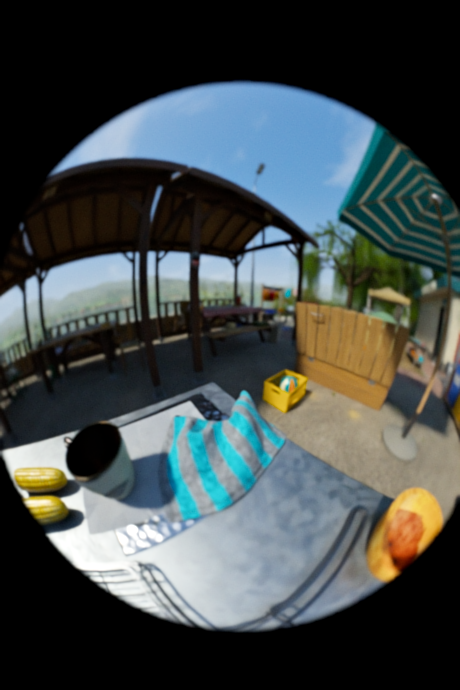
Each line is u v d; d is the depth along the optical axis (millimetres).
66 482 77
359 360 1330
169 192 1513
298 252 2562
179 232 2666
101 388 1472
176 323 3535
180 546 88
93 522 59
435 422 736
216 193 1188
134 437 236
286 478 192
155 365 1400
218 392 410
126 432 241
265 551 91
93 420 979
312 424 1220
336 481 170
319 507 137
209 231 2985
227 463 199
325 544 83
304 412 1375
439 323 2222
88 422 932
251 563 76
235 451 209
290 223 1741
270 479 192
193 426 260
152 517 114
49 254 823
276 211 1496
